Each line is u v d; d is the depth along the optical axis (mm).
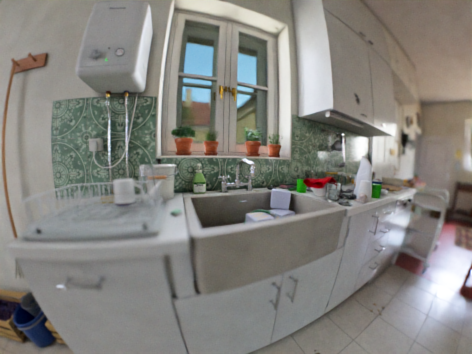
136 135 766
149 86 746
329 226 586
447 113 2184
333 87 842
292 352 668
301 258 555
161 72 763
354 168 1559
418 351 414
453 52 878
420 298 793
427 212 2781
